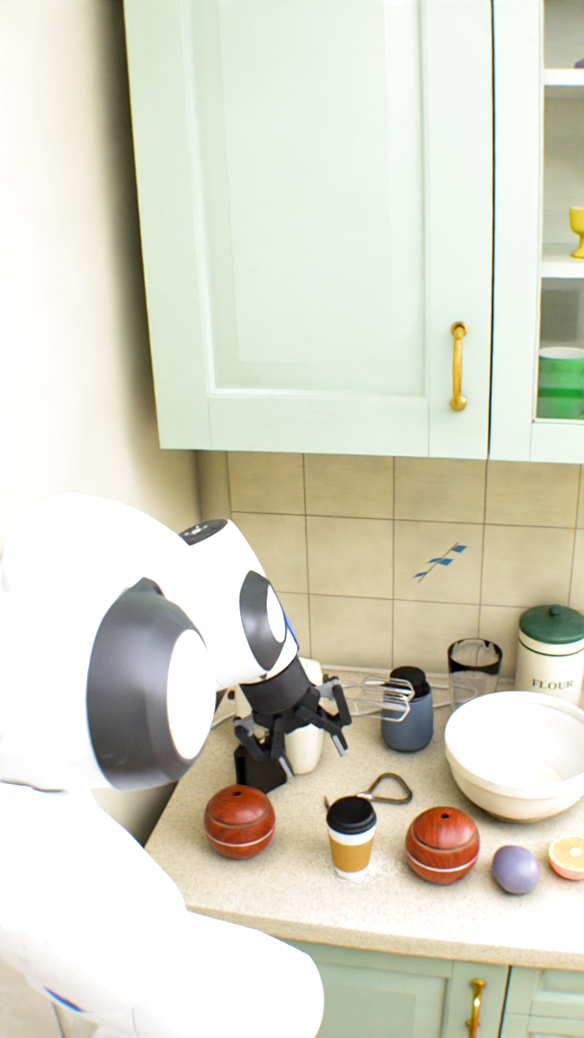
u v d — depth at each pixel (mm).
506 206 988
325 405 1134
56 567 524
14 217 917
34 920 437
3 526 940
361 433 1138
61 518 538
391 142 992
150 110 1037
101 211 1123
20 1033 1107
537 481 1417
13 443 952
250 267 1088
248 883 1149
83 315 1097
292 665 982
